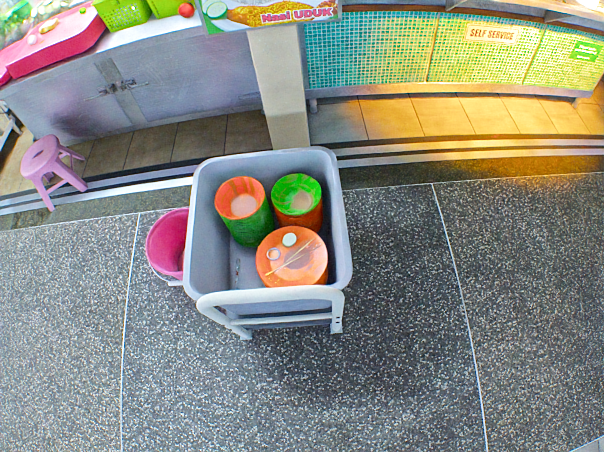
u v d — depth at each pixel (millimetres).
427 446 1020
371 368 1183
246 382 1187
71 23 1024
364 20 1288
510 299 1253
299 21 871
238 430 1099
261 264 1096
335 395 1145
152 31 1001
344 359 1208
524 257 1333
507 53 1412
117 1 1080
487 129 1695
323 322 1168
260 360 1226
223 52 1372
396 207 1499
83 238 1541
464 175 1558
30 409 1116
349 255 925
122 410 1137
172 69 1414
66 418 1108
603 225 1363
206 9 804
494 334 1193
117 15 986
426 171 1582
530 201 1463
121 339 1285
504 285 1284
